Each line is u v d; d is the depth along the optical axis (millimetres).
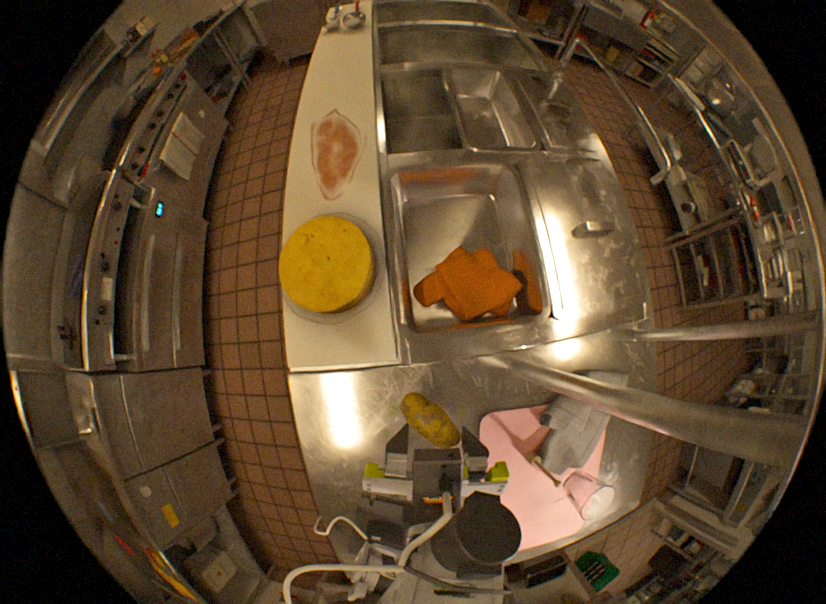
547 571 844
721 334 184
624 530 1034
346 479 362
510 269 510
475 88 553
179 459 712
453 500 198
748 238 609
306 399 382
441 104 626
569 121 458
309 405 381
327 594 745
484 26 542
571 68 1664
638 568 862
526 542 332
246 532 1056
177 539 416
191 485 705
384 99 582
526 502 350
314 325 400
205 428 989
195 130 948
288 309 404
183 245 1019
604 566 748
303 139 454
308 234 366
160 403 723
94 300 426
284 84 1579
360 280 356
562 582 729
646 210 1418
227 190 1417
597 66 1718
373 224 425
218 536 821
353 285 355
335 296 353
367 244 364
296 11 970
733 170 544
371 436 375
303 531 1092
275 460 1174
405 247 516
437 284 478
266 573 852
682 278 1345
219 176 1438
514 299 502
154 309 788
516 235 468
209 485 832
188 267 1063
